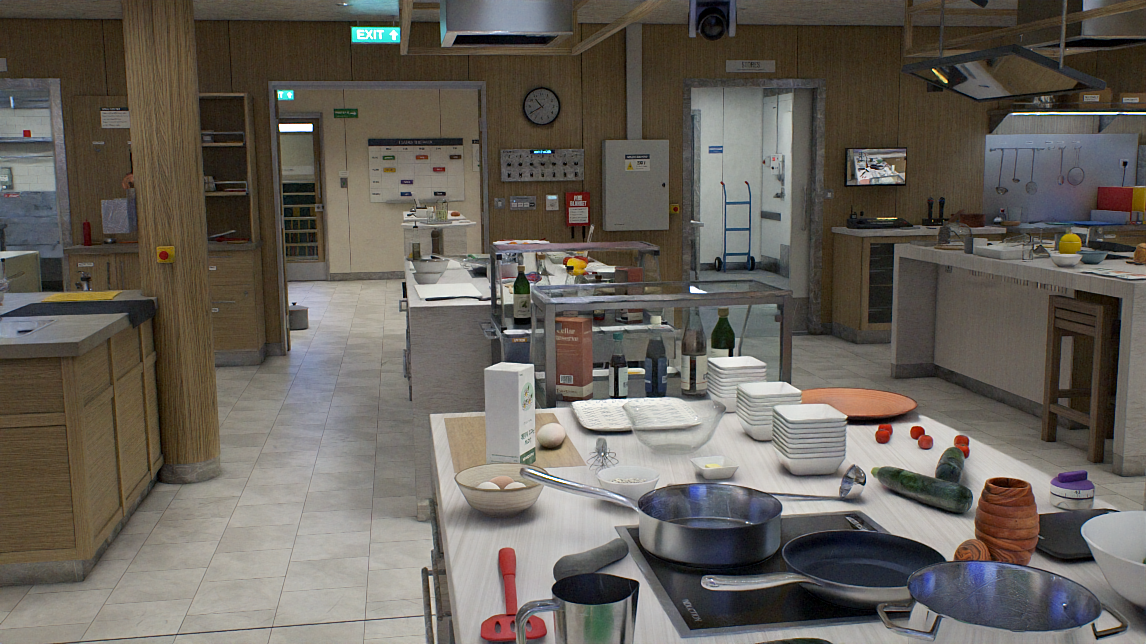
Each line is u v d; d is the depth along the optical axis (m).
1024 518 1.507
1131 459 5.128
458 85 8.580
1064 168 9.470
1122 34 5.832
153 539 4.434
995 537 1.519
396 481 5.199
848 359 8.192
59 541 3.914
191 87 5.023
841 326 9.138
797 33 8.924
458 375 4.554
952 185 9.331
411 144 13.916
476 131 14.038
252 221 8.112
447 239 11.344
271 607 3.741
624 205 8.753
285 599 3.808
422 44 8.462
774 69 8.933
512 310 4.551
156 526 4.592
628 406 2.584
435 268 5.533
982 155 9.336
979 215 8.911
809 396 2.641
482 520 1.803
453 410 4.572
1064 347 6.005
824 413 2.104
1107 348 5.292
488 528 1.763
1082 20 5.378
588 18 8.363
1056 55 7.310
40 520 3.893
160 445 5.177
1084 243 7.084
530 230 8.806
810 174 9.236
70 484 3.892
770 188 14.413
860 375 7.588
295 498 4.954
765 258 14.700
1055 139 9.418
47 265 13.439
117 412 4.364
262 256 8.499
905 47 7.177
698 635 1.354
